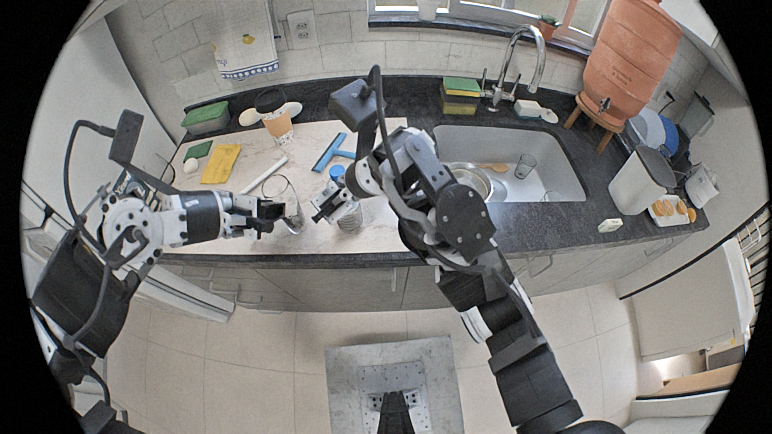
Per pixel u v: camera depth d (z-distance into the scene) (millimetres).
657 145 595
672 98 582
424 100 789
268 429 940
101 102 359
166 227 159
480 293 255
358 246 518
